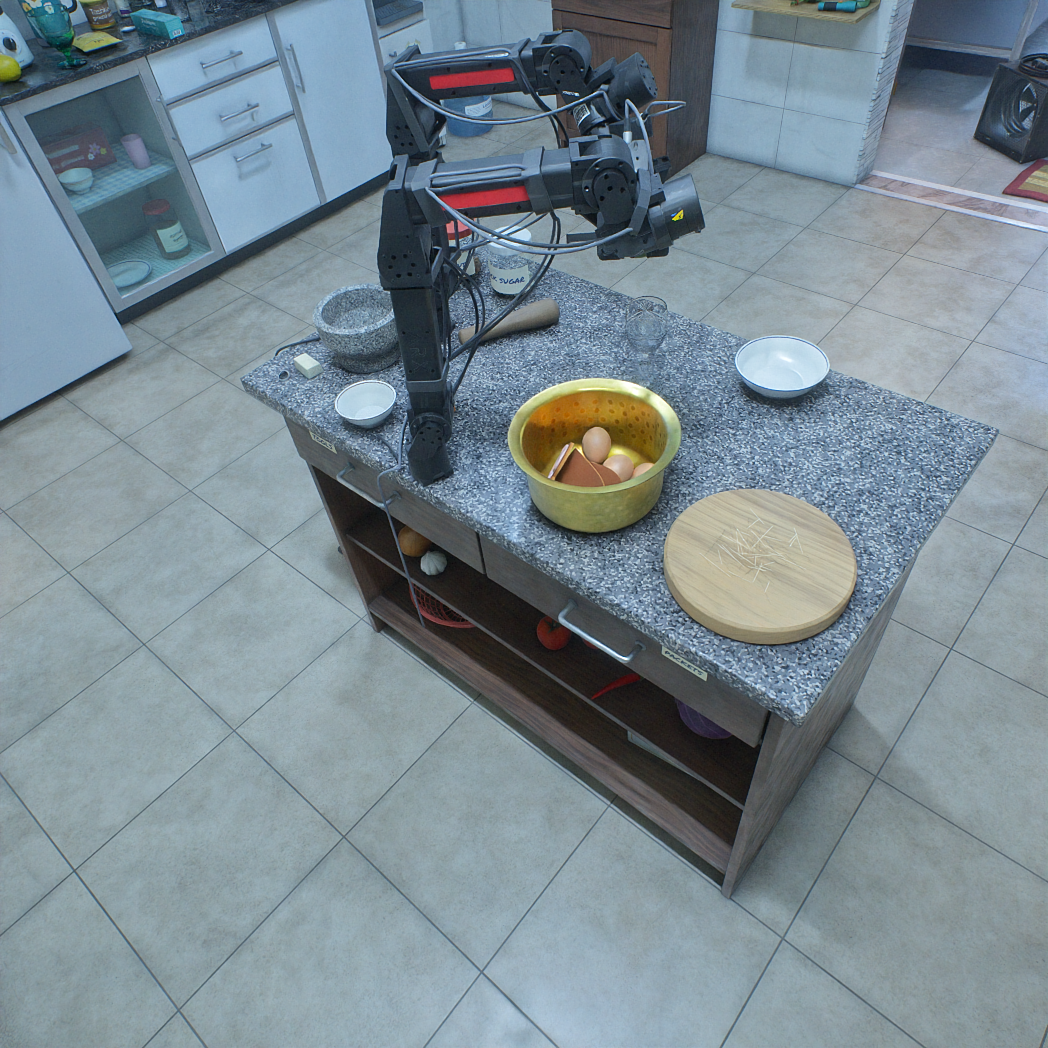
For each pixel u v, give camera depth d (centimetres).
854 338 269.5
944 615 193.3
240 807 174.8
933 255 299.2
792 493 113.2
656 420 112.1
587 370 136.2
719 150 368.7
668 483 116.5
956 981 142.7
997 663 183.7
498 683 176.5
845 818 162.8
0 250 247.3
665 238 91.1
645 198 87.9
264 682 195.9
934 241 305.5
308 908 159.4
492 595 160.8
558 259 320.0
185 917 160.4
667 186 89.9
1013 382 247.9
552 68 107.2
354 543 179.9
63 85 257.3
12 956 158.5
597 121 111.2
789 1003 142.2
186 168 297.4
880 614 136.0
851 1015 140.4
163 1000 150.8
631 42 326.6
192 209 317.2
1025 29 357.8
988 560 203.3
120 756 185.6
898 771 168.5
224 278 330.5
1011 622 190.6
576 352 139.9
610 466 111.0
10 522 241.7
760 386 122.7
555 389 115.6
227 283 327.6
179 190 314.5
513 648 152.1
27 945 159.6
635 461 119.8
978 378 250.5
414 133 116.3
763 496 108.6
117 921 161.0
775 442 120.5
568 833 165.1
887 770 168.8
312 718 188.1
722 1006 142.7
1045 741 170.6
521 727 182.1
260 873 164.9
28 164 243.3
